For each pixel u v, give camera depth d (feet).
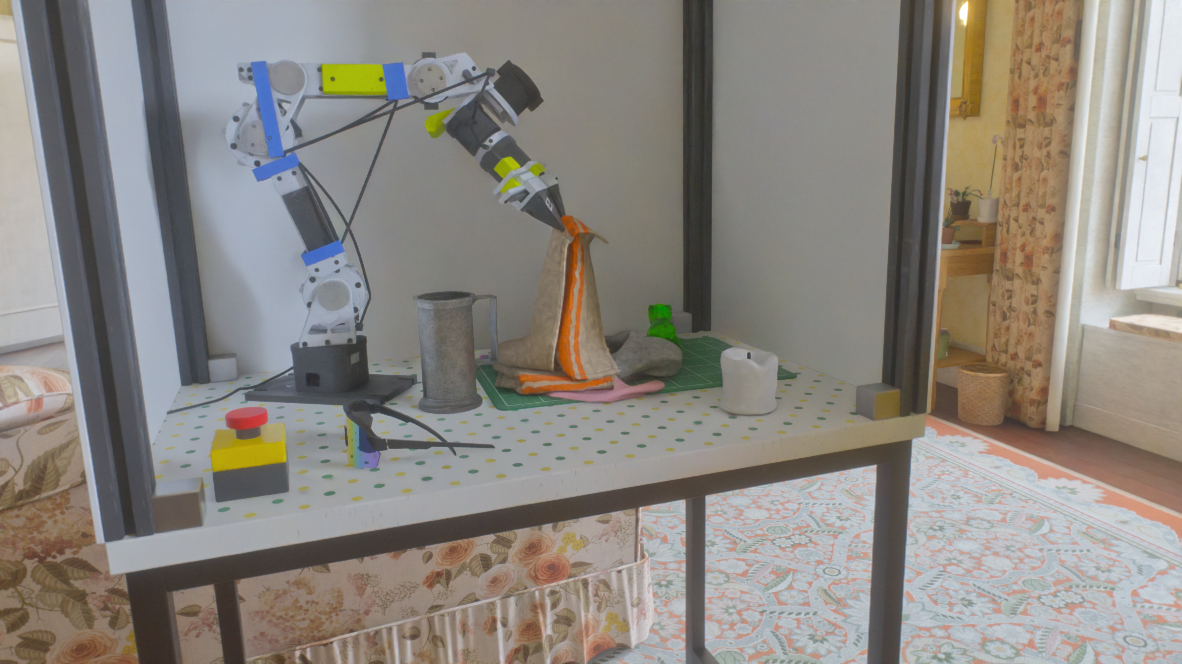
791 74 3.995
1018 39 11.376
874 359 3.607
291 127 3.535
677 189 4.914
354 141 4.232
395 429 3.295
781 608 7.139
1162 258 11.282
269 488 2.655
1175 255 11.435
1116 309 11.604
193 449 3.118
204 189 4.031
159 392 3.441
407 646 5.763
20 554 4.654
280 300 4.248
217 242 4.095
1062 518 8.746
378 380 3.925
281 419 3.464
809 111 3.886
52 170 2.135
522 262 4.662
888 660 3.553
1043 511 8.927
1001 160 12.535
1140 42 10.664
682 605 7.227
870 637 3.600
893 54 3.322
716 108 4.715
